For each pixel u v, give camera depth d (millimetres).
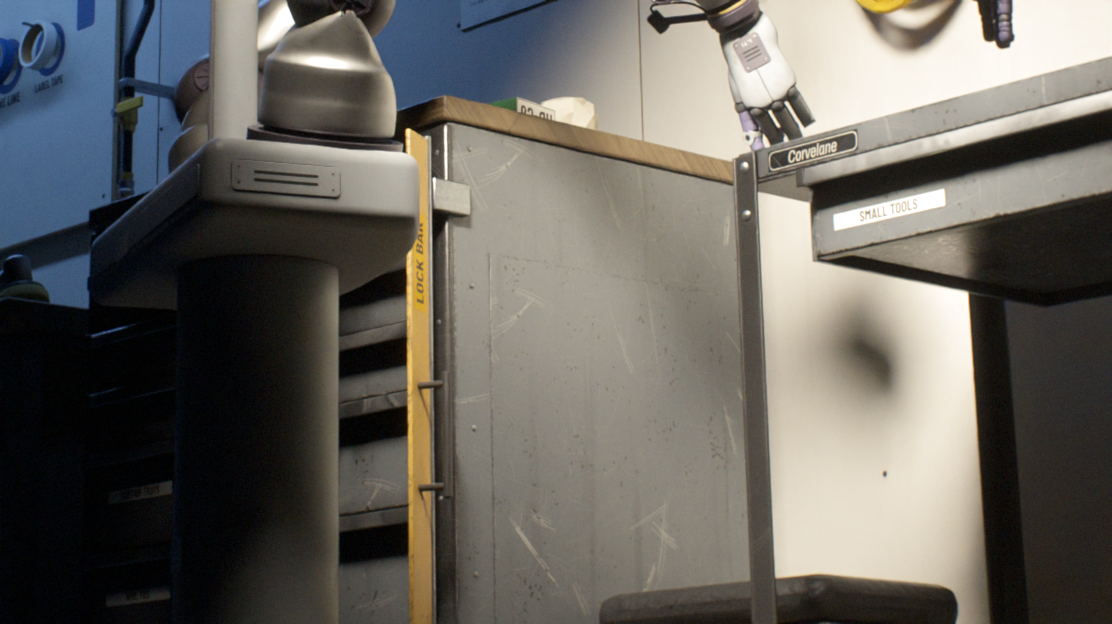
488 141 3290
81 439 4763
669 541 3354
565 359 3298
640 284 3420
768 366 3554
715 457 3446
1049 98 2652
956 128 2735
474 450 3162
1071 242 2824
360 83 2598
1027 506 3199
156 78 4786
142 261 2739
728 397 3490
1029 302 3102
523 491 3200
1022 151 2666
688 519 3386
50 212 4931
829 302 3493
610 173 3429
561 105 3573
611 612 3164
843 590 2966
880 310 3425
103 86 4871
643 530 3326
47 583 4764
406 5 4278
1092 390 3158
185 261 2716
